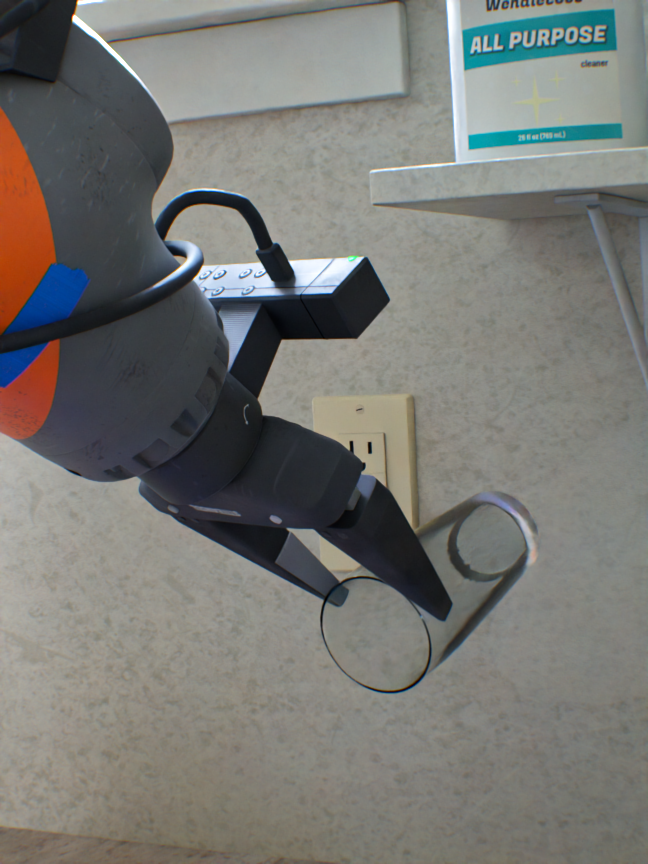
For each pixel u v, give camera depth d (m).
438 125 1.060
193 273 0.703
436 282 1.069
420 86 1.064
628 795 1.037
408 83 1.062
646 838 1.034
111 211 0.666
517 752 1.067
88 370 0.682
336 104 1.089
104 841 1.201
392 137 1.074
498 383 1.056
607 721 1.040
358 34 1.064
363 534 0.765
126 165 0.677
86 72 0.669
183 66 1.120
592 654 1.041
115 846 1.188
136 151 0.683
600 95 0.865
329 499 0.754
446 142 1.059
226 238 1.131
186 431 0.729
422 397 1.078
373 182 0.866
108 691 1.198
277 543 0.870
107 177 0.665
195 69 1.116
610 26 0.863
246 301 0.798
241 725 1.153
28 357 0.663
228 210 1.129
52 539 1.209
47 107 0.655
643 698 1.029
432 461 1.079
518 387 1.050
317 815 1.133
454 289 1.064
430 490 1.081
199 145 1.135
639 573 1.025
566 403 1.038
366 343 1.093
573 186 0.820
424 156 1.066
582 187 0.819
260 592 1.139
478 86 0.887
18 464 1.218
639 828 1.035
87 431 0.704
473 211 0.952
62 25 0.659
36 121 0.649
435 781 1.093
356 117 1.084
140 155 0.686
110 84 0.672
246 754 1.153
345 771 1.121
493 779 1.076
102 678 1.200
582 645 1.044
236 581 1.146
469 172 0.843
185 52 1.119
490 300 1.054
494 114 0.883
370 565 0.801
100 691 1.201
